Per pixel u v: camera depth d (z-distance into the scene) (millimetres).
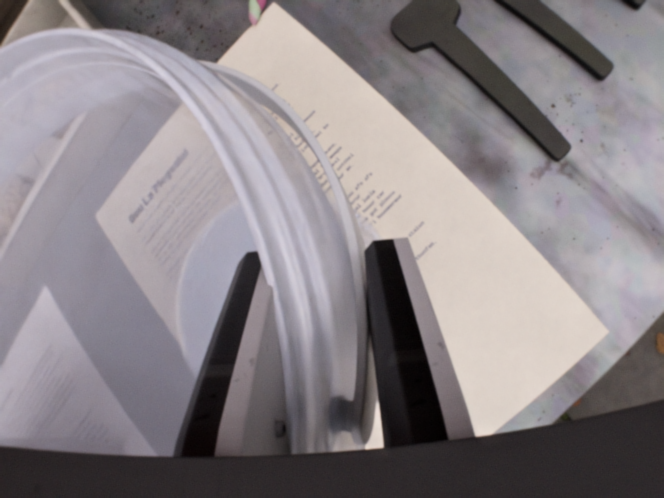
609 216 237
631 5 229
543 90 249
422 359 61
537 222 250
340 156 286
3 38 392
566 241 245
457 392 55
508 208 255
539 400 246
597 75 235
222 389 59
